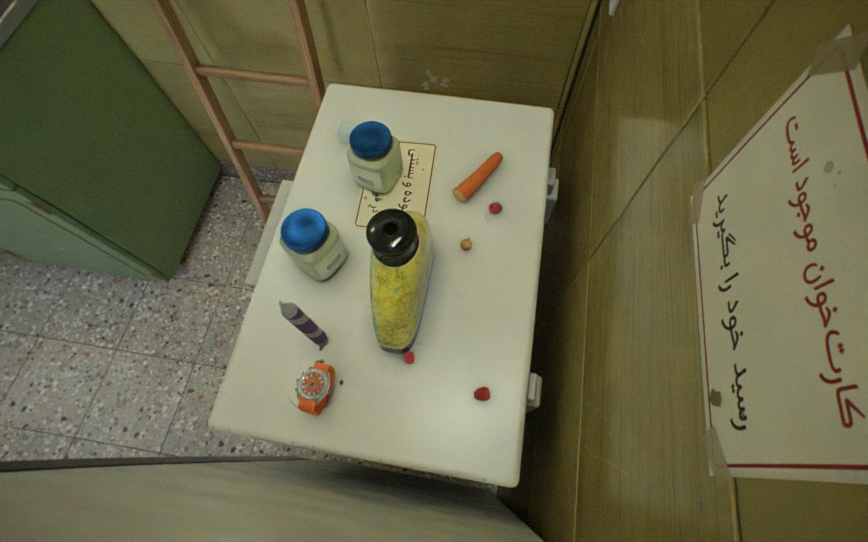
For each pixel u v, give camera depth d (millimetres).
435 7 990
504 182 805
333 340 698
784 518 211
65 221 1159
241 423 652
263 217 1585
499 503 949
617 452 431
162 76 1354
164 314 1620
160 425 1469
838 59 221
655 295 397
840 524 183
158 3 973
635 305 443
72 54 1112
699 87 371
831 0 235
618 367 465
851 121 207
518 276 734
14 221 1219
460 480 1386
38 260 1587
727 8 344
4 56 972
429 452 632
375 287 563
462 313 711
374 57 1149
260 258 780
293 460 1065
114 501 343
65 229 1214
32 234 1301
